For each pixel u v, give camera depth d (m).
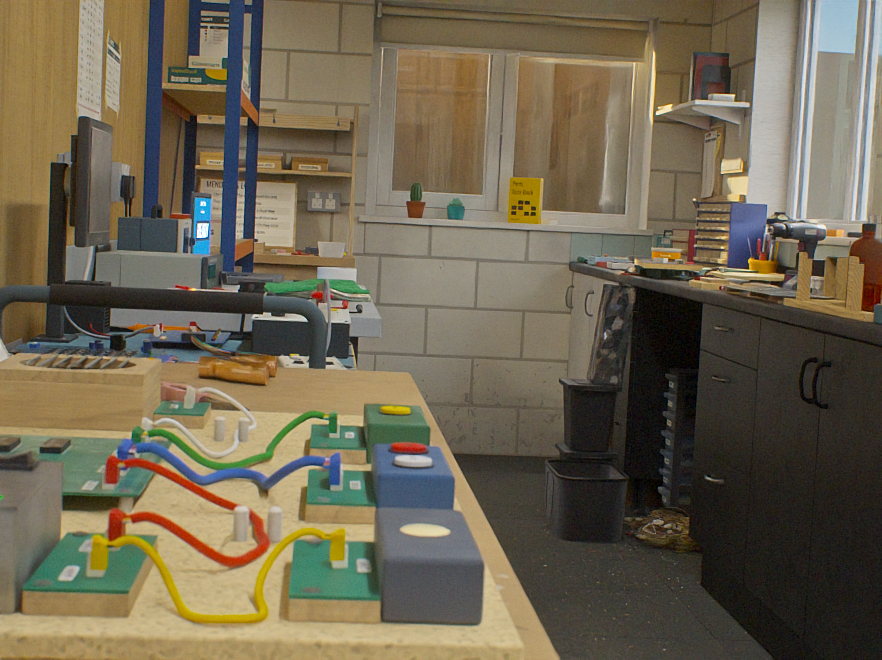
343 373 1.734
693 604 4.294
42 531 0.680
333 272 3.716
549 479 5.248
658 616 4.142
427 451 0.918
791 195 6.046
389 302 6.739
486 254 6.757
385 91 6.837
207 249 3.776
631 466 5.502
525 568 4.635
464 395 6.805
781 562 3.612
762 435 3.809
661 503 5.768
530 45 6.780
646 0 6.718
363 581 0.664
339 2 6.609
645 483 5.569
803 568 3.449
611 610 4.181
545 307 6.801
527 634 0.678
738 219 5.647
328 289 2.283
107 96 3.237
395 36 6.726
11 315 2.336
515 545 4.953
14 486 0.663
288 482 0.960
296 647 0.611
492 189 6.916
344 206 6.687
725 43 6.521
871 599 3.024
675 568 4.737
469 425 6.818
